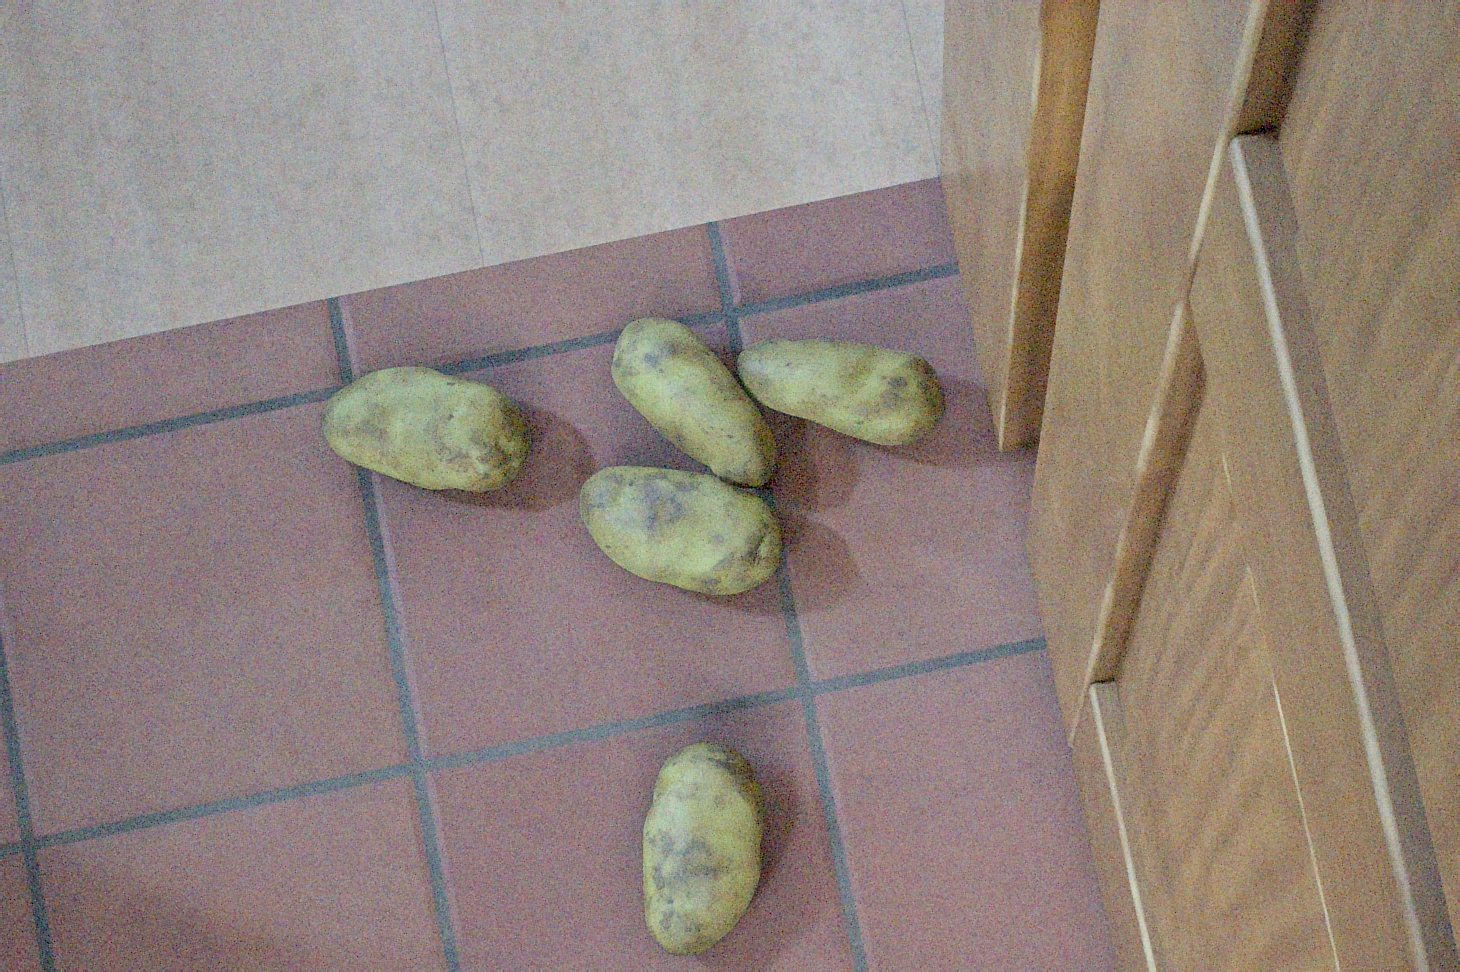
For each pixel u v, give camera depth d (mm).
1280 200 1089
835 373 2130
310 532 2189
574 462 2191
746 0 2238
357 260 2218
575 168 2223
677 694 2164
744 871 2105
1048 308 1904
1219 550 1339
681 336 2151
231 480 2197
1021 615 2165
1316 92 1015
